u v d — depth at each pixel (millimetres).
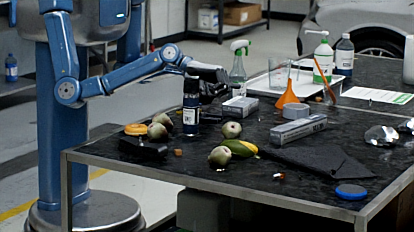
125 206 4197
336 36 6819
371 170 3108
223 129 3398
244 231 3840
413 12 6459
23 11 3861
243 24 10168
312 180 2992
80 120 4149
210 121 3638
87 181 4276
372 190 2912
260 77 4366
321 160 3171
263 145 3363
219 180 2970
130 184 5315
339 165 3120
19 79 7084
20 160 5701
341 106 3955
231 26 10103
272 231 3847
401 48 6572
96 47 7712
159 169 3065
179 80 7974
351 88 4292
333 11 6787
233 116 3739
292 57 9089
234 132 3381
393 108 3943
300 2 11204
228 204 3664
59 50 3558
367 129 3608
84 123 4179
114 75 3495
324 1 7113
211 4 10278
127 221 4040
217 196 3611
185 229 3537
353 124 3675
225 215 3655
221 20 9569
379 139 3386
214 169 3079
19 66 7541
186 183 2988
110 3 3814
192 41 9809
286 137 3388
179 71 3584
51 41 3572
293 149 3306
